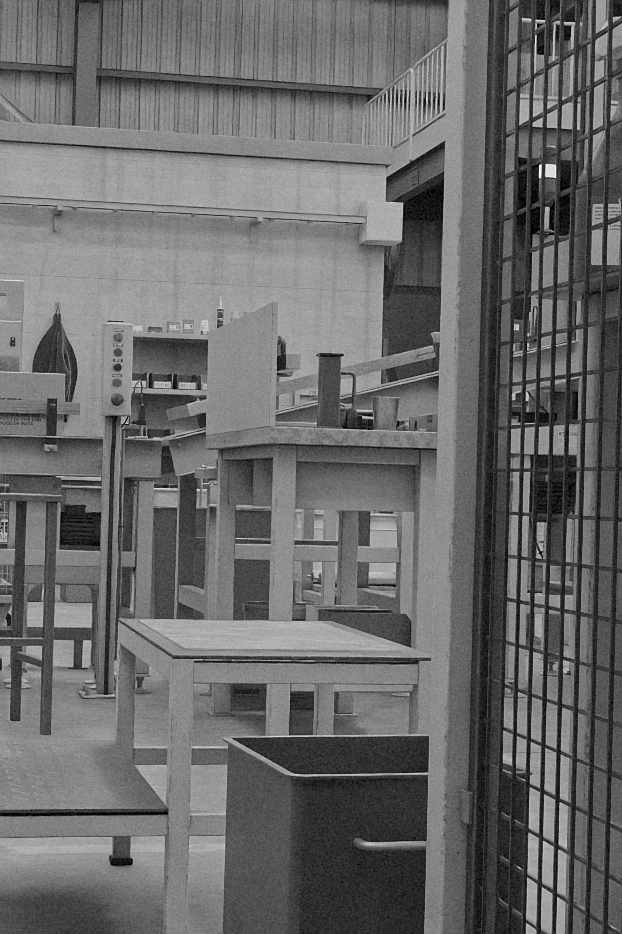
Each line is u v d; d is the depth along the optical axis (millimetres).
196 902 3019
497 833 1785
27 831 2607
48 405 5967
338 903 1981
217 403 5390
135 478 6024
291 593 4669
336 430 4643
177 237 14698
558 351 6299
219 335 5391
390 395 6182
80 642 6785
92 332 14560
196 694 6037
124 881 3164
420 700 2718
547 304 7146
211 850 3452
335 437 4642
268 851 2055
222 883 3170
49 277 14497
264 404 4678
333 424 4687
